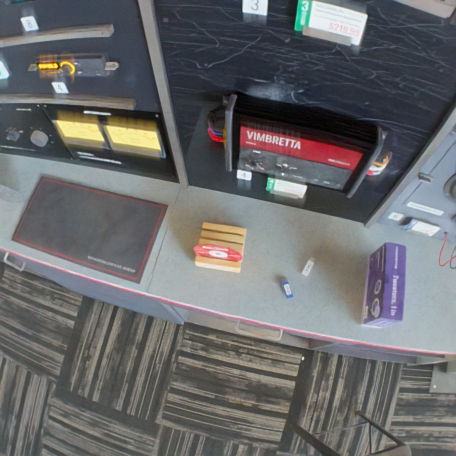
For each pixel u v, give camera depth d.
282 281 0.843
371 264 0.816
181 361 1.613
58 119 0.774
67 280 1.261
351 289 0.832
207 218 0.927
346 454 1.363
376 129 0.548
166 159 0.860
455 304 0.791
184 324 1.688
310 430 1.439
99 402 1.528
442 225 0.781
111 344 1.653
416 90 0.448
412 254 0.860
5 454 1.365
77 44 0.539
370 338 0.777
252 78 0.546
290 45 0.459
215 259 0.842
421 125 0.513
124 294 1.117
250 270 0.864
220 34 0.472
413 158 0.600
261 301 0.831
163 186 0.972
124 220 0.929
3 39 0.515
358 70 0.460
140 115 0.712
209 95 0.612
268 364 1.591
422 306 0.799
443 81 0.405
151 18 0.451
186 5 0.429
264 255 0.879
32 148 0.971
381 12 0.346
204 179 0.916
